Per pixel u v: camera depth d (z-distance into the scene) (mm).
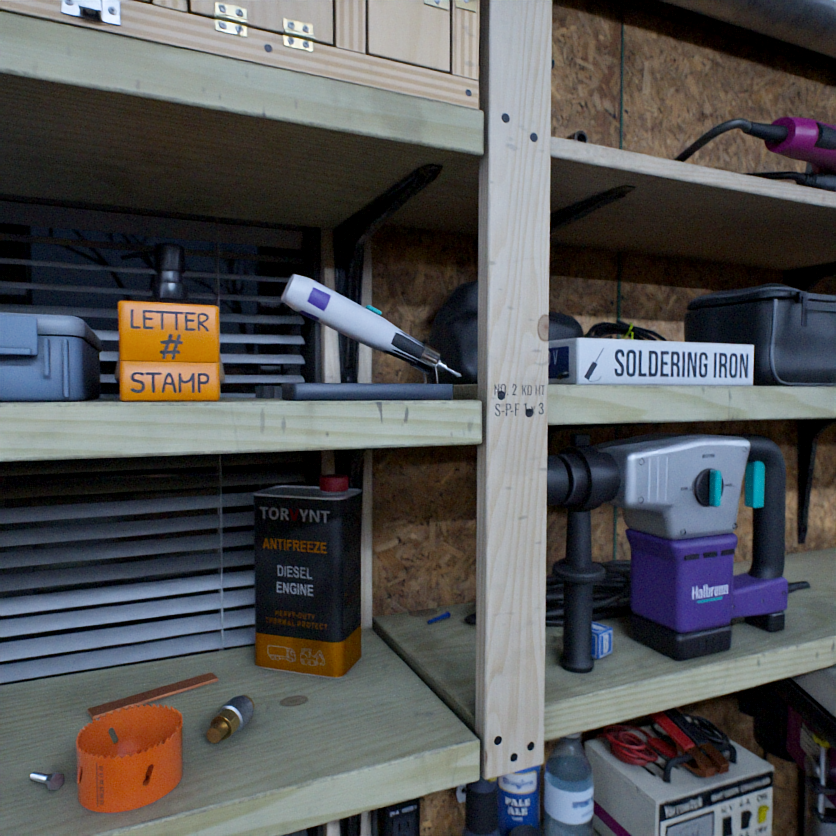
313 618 668
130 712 521
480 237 544
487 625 547
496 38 527
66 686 646
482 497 549
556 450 939
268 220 729
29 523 743
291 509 670
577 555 662
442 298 854
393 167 555
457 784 542
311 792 490
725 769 852
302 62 465
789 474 1148
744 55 1060
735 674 701
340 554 660
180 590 754
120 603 4505
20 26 393
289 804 483
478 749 549
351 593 684
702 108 1027
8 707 603
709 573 695
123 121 462
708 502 687
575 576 649
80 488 709
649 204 724
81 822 442
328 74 473
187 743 542
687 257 1010
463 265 864
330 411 483
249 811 471
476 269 873
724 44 1040
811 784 830
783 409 715
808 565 1080
